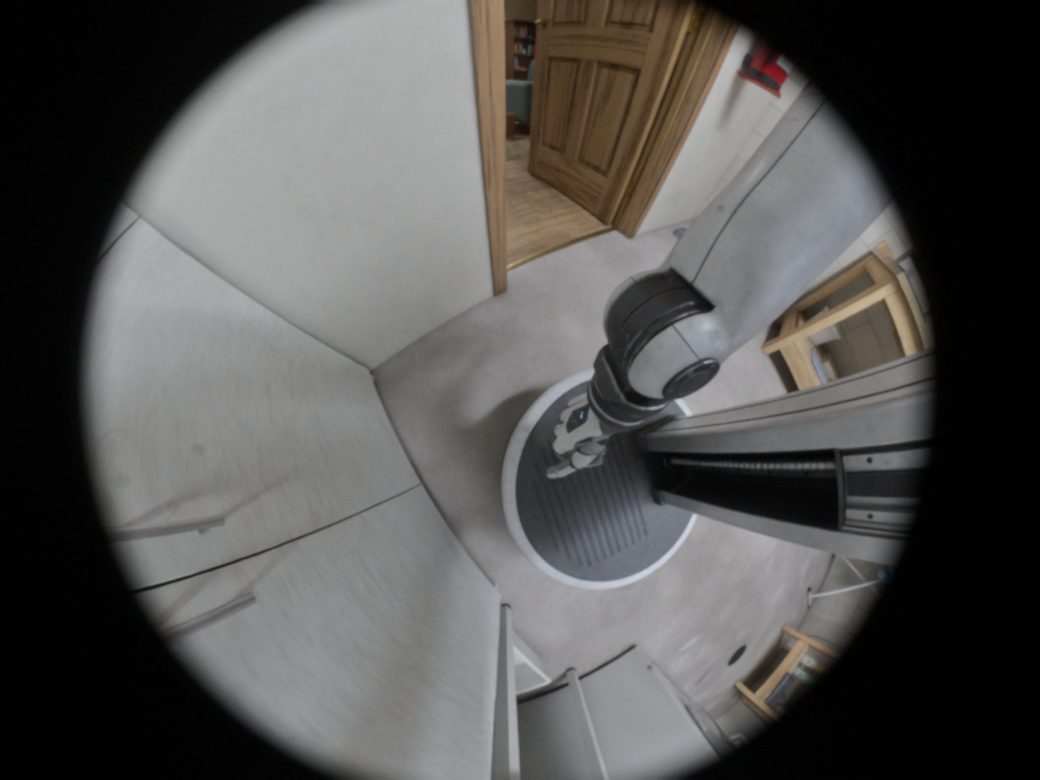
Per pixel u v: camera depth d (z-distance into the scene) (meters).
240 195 0.102
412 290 0.538
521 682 0.331
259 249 0.187
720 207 0.051
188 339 0.090
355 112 0.121
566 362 0.716
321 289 0.349
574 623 0.471
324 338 0.458
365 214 0.285
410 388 0.697
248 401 0.171
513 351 0.727
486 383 0.699
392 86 0.111
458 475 0.624
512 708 0.149
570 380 0.429
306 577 0.125
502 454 0.641
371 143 0.179
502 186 0.379
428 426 0.664
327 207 0.226
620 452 0.390
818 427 0.069
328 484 0.252
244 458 0.135
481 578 0.461
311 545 0.160
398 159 0.229
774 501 0.138
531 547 0.344
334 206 0.233
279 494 0.160
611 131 0.501
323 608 0.113
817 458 0.084
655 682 0.216
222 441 0.113
